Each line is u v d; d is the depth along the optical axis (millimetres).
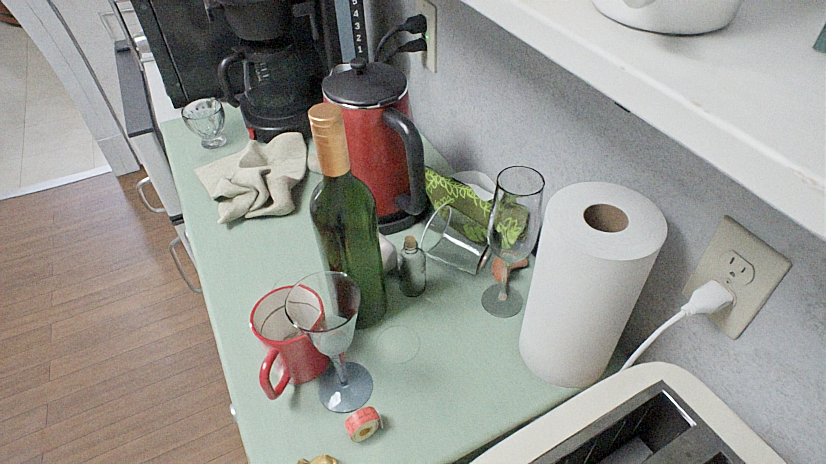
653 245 453
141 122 1072
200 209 837
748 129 192
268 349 554
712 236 474
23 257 1967
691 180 479
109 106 2144
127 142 2271
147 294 1831
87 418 1496
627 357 633
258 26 833
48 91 2897
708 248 482
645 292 593
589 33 253
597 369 583
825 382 426
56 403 1532
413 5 879
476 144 843
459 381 611
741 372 502
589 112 573
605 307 489
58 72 1962
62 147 2499
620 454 430
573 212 484
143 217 2125
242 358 636
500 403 591
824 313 405
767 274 433
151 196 2222
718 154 202
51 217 2131
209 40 1015
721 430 372
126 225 2091
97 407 1521
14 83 2951
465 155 895
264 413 585
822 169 174
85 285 1863
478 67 755
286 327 638
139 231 2065
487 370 621
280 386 578
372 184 735
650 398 390
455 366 625
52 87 2931
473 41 743
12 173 2349
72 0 1863
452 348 643
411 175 677
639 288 488
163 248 1995
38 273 1907
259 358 636
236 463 1403
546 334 553
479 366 625
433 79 907
